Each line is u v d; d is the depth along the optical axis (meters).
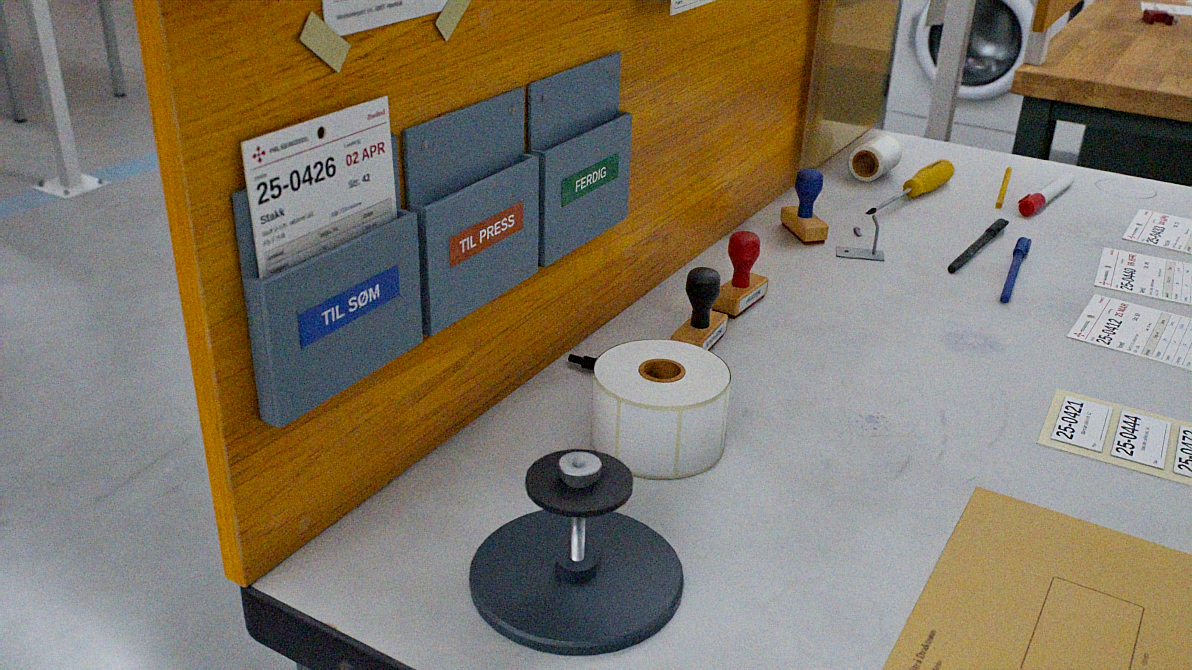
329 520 0.673
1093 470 0.757
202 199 0.523
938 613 0.621
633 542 0.659
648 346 0.777
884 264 1.062
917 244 1.109
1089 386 0.861
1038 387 0.857
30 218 3.447
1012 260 1.061
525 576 0.629
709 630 0.606
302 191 0.571
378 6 0.590
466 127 0.681
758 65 1.069
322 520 0.667
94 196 3.631
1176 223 1.180
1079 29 2.080
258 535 0.621
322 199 0.585
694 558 0.660
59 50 5.341
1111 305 0.991
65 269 3.121
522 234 0.748
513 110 0.719
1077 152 4.085
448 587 0.631
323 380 0.609
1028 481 0.743
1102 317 0.969
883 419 0.808
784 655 0.590
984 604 0.629
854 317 0.957
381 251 0.623
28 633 1.843
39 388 2.542
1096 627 0.615
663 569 0.638
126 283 3.052
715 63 0.982
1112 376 0.877
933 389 0.850
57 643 1.824
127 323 2.841
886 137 1.284
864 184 1.265
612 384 0.728
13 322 2.827
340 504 0.679
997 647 0.598
